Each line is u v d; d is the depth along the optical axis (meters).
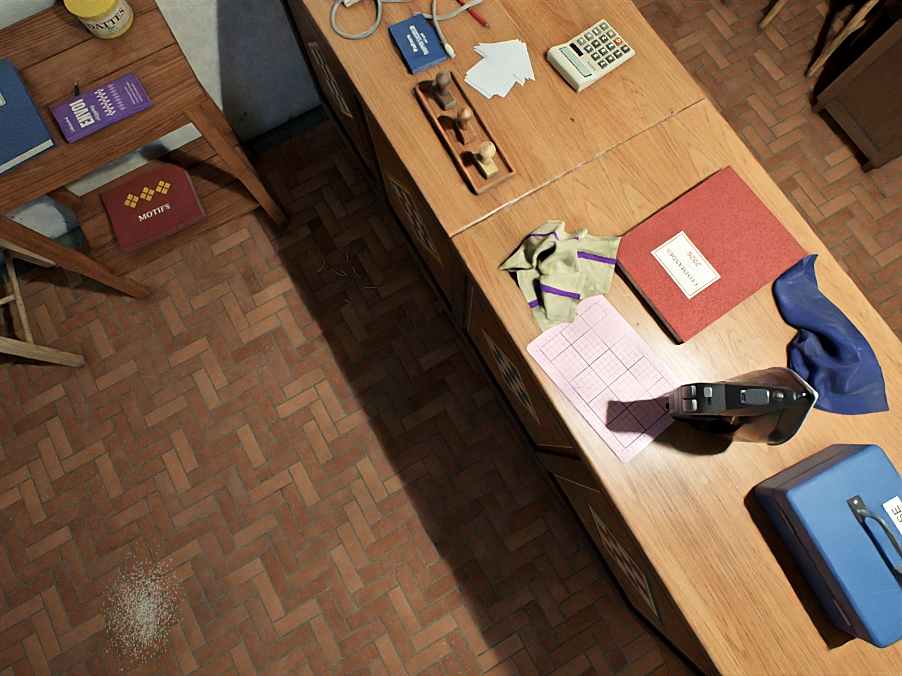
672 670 1.595
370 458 1.741
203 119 1.293
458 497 1.712
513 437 1.753
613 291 0.903
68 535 1.696
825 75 2.046
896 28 1.595
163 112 1.175
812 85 2.037
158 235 1.681
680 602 0.794
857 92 1.804
